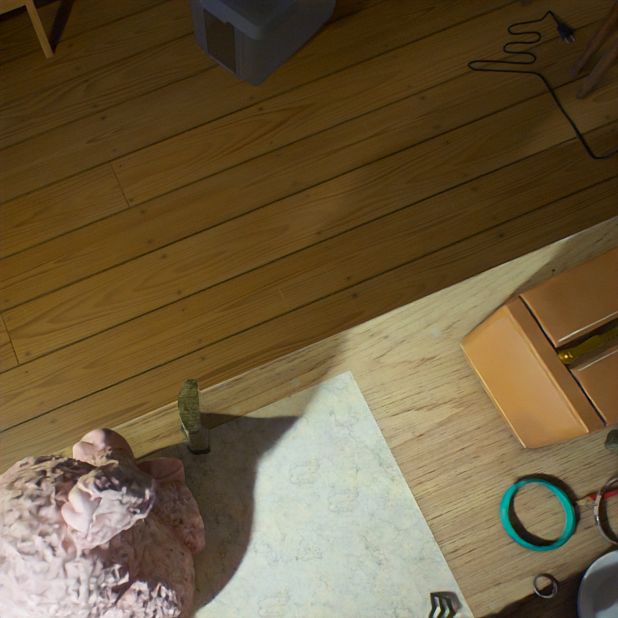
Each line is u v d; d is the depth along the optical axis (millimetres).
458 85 1498
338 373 550
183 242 1427
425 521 514
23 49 1581
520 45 1518
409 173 1445
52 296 1408
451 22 1544
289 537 516
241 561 513
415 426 535
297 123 1491
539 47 1514
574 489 516
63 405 1344
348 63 1527
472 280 566
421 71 1512
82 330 1384
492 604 497
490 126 1466
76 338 1380
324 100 1504
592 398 432
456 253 1390
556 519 511
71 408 1340
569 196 1412
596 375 435
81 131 1513
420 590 501
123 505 282
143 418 548
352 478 526
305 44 1547
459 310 559
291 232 1421
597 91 1477
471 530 512
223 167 1471
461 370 546
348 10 1567
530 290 453
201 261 1413
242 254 1413
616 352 438
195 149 1486
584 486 516
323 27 1557
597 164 1429
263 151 1477
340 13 1565
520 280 564
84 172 1484
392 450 531
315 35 1552
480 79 1499
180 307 1387
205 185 1461
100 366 1361
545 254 569
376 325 559
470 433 532
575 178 1423
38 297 1412
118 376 1354
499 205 1414
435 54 1523
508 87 1490
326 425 538
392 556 509
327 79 1519
